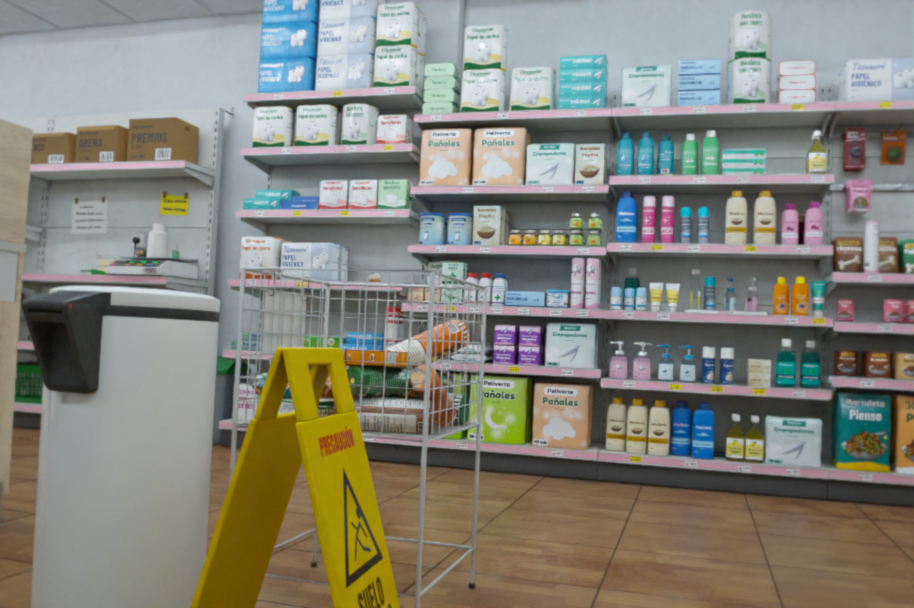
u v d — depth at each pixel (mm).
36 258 5243
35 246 5250
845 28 4113
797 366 3938
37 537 1628
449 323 1995
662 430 3772
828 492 3567
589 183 3983
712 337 4056
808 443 3598
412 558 2342
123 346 1592
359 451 1505
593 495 3475
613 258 4059
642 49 4395
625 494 3531
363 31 4370
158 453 1618
